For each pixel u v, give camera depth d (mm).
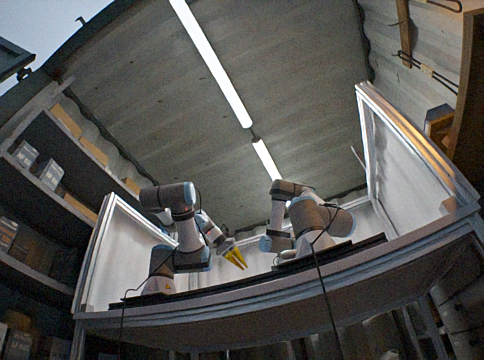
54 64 1401
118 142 2095
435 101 1110
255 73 1807
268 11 1476
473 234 389
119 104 1852
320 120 2188
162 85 1786
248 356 2133
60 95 1583
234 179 2622
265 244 831
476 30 298
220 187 2673
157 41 1546
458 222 407
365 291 648
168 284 705
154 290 677
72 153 1211
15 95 1134
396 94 1595
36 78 1330
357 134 2338
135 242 1203
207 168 2472
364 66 1834
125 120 1959
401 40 1124
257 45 1649
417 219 823
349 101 2058
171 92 1843
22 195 902
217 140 2222
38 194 911
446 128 932
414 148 578
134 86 1759
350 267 462
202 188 2673
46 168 969
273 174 2487
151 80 1755
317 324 963
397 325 1696
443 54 887
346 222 689
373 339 1787
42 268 1042
